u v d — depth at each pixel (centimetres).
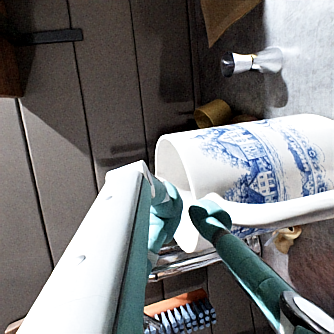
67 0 55.5
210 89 59.9
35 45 55.4
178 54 62.7
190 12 61.6
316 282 38.2
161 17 60.3
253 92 44.5
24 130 58.1
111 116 61.6
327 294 37.4
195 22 62.2
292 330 8.0
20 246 62.1
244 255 10.7
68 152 60.9
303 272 39.8
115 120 62.0
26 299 64.8
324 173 25.9
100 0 56.7
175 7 60.6
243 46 45.1
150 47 60.9
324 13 30.6
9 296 63.7
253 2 40.2
